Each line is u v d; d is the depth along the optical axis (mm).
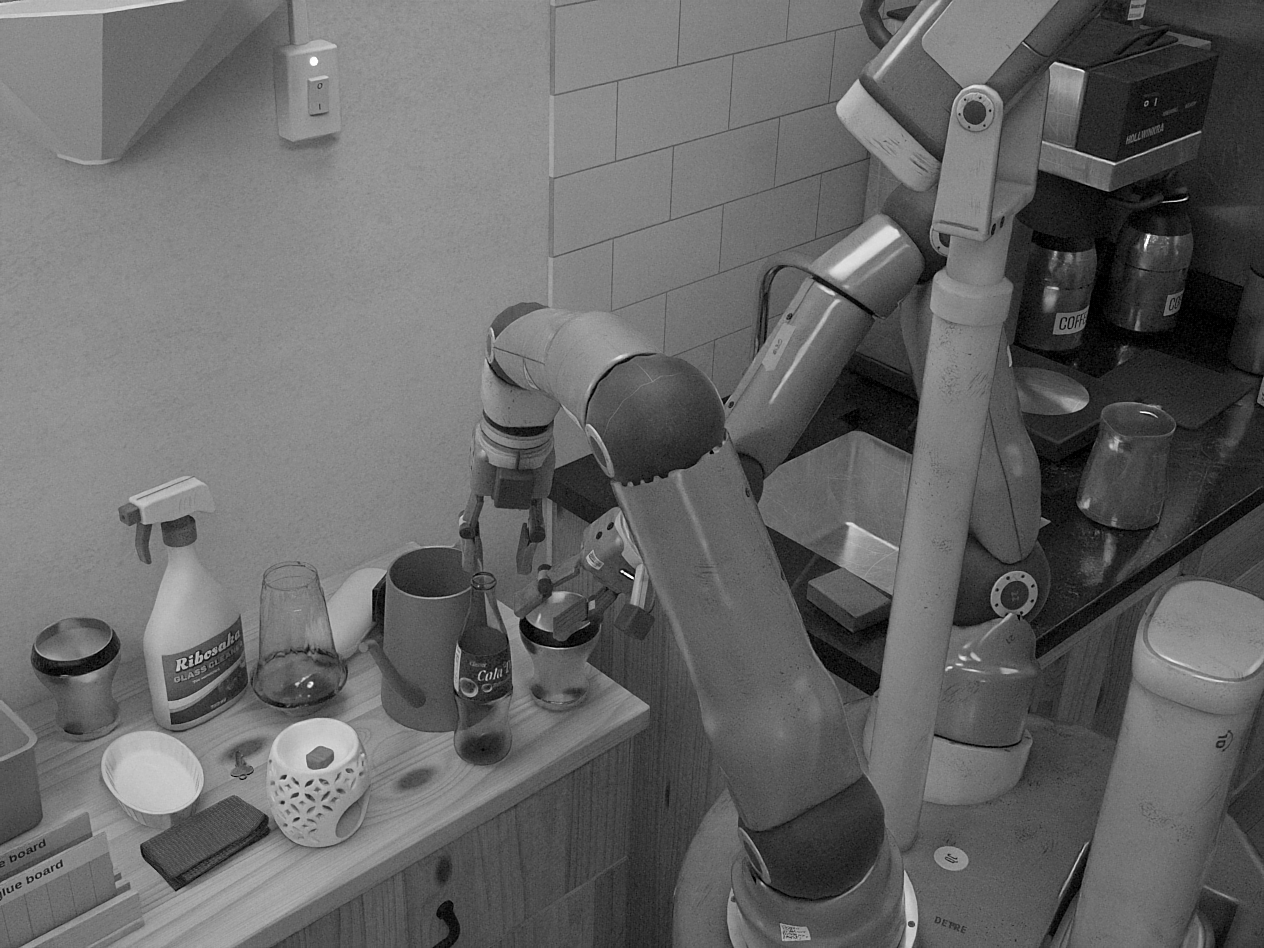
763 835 1125
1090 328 2497
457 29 1673
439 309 1812
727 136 2027
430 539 1951
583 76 1812
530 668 1709
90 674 1528
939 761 1421
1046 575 1427
